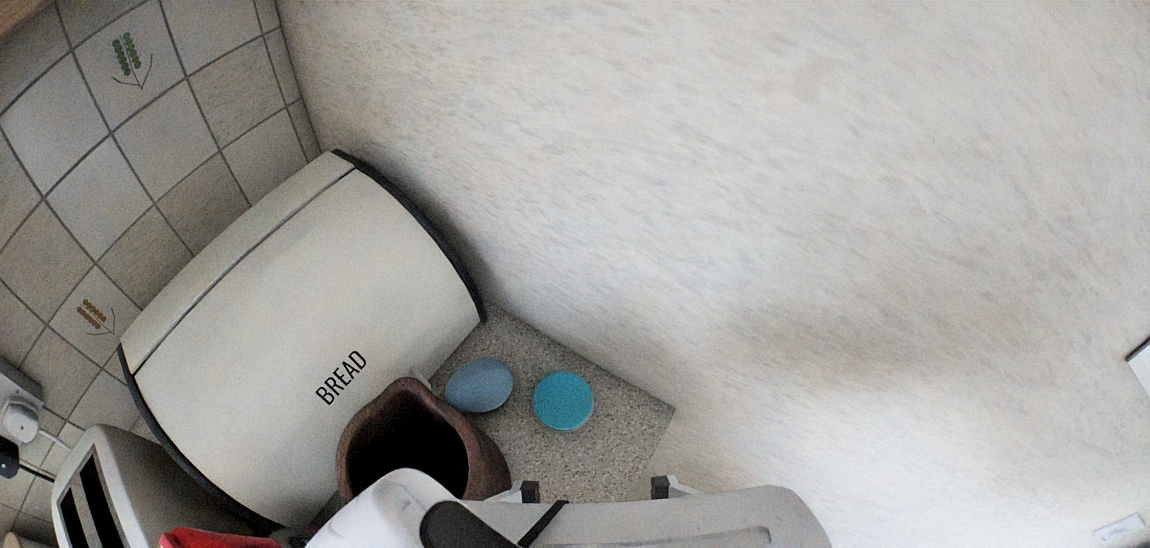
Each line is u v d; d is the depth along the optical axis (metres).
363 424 0.236
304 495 0.292
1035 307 0.123
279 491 0.267
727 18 0.152
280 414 0.277
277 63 0.360
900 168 0.148
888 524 0.369
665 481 0.203
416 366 0.398
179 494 0.207
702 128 0.203
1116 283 0.068
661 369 0.402
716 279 0.276
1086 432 0.108
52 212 0.153
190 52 0.246
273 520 0.260
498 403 0.397
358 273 0.345
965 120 0.109
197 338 0.249
